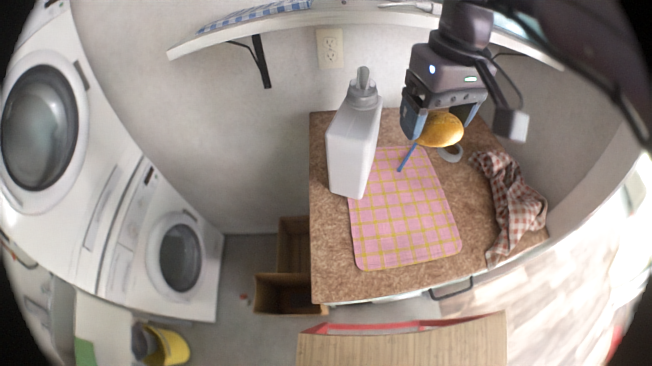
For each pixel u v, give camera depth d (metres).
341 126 0.331
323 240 0.386
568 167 0.269
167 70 0.459
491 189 0.425
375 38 0.469
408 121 0.231
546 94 0.311
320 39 0.463
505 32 0.248
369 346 0.343
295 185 0.956
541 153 0.366
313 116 0.628
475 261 0.326
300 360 0.329
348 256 0.364
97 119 0.384
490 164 0.429
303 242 1.285
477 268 0.317
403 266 0.343
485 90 0.182
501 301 0.880
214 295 1.027
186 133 0.659
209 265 1.054
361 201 0.431
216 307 1.015
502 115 0.116
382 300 1.003
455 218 0.391
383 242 0.372
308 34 0.455
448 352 0.302
